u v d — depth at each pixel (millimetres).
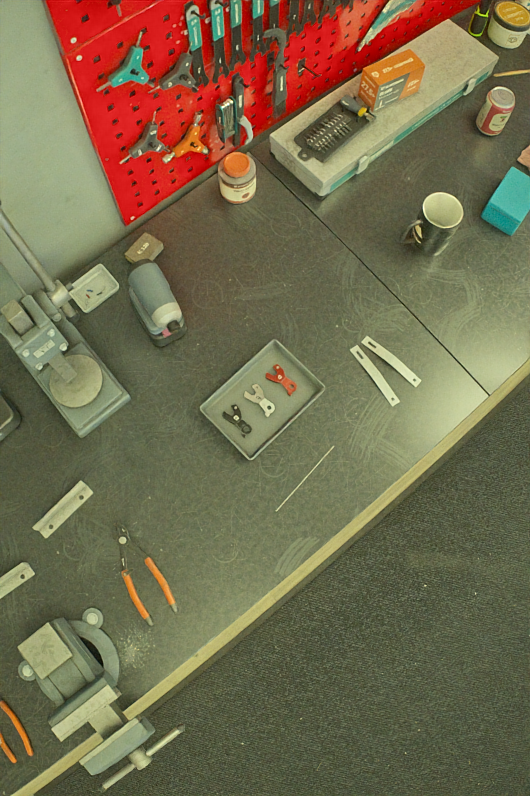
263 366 1249
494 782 1849
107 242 1348
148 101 1043
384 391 1237
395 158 1380
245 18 1023
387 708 1918
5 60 786
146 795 1838
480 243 1328
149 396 1237
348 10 1194
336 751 1882
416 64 1266
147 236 1298
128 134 1080
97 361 1214
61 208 1146
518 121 1416
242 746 1885
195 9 915
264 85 1234
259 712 1914
